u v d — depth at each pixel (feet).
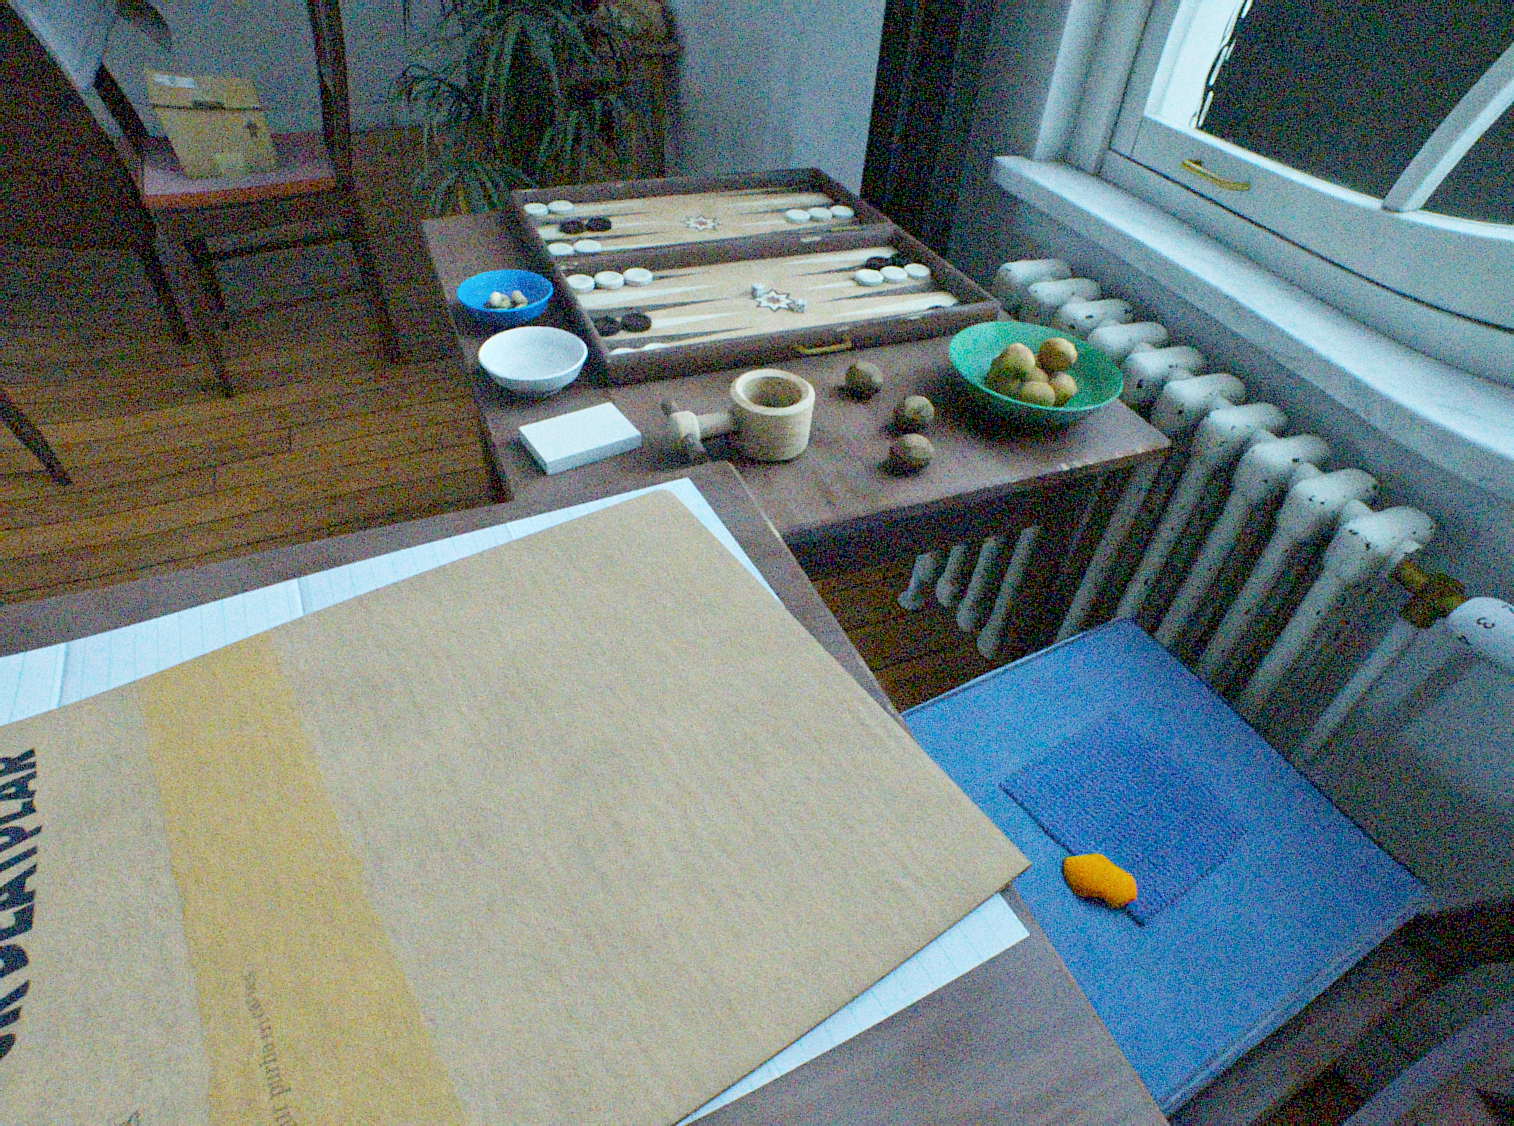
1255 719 2.971
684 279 3.239
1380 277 2.753
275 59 10.486
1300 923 2.140
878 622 5.046
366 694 0.928
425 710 0.919
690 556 1.131
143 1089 0.639
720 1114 0.665
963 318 3.081
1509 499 2.227
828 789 0.882
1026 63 3.661
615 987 0.722
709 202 3.860
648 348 2.779
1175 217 3.437
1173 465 3.084
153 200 5.264
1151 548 3.092
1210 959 2.060
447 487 5.675
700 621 1.044
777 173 4.025
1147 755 2.514
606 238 3.478
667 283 3.203
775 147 6.108
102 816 0.792
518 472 2.329
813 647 1.026
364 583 1.071
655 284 3.189
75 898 0.736
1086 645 2.849
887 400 2.745
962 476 2.463
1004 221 4.081
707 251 3.307
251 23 10.215
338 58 5.258
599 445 2.370
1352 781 2.987
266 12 10.201
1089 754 2.505
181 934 0.716
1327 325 2.763
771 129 6.098
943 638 4.973
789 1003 0.722
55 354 6.613
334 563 1.095
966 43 3.390
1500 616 2.159
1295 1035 2.048
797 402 2.477
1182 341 3.292
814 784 0.885
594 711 0.934
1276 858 2.279
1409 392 2.449
